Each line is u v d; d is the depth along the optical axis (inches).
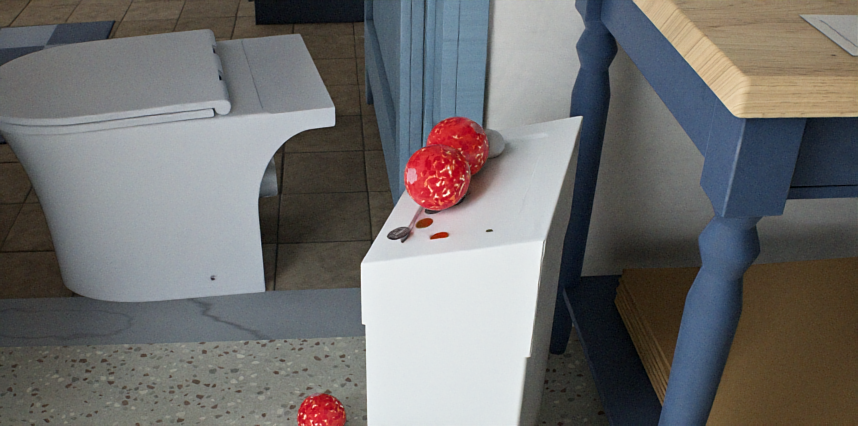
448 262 38.39
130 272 67.14
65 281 69.86
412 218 42.16
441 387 42.53
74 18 122.32
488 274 38.10
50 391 60.12
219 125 60.72
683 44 33.80
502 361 40.57
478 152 43.15
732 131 31.39
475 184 43.77
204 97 60.32
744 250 33.77
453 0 51.92
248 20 121.10
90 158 60.19
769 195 32.23
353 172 86.15
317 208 80.54
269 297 69.50
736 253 33.78
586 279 61.31
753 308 54.39
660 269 58.37
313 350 64.33
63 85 62.09
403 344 41.80
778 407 47.03
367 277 40.14
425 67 58.81
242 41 72.47
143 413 58.63
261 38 73.07
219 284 69.02
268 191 70.62
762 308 54.39
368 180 84.81
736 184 31.85
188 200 64.07
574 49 54.68
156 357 63.38
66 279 69.50
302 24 119.67
